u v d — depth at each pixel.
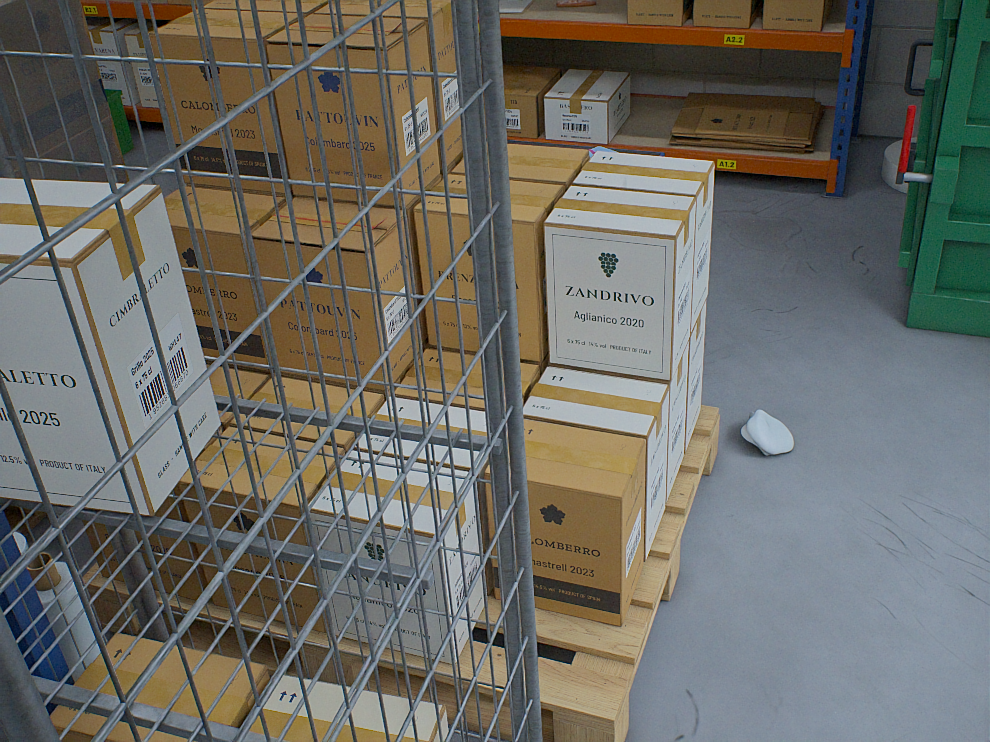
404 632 2.062
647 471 2.130
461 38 1.069
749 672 2.188
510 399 1.302
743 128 4.114
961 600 2.313
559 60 4.741
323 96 2.146
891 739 2.036
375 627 2.086
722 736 2.065
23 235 1.110
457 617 1.206
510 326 1.244
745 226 3.838
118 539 1.727
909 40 4.190
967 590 2.335
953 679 2.142
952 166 2.849
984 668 2.160
